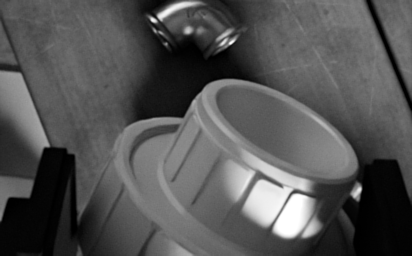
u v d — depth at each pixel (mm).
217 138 202
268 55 512
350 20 515
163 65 510
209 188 203
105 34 511
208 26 487
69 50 509
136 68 510
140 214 197
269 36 513
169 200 209
